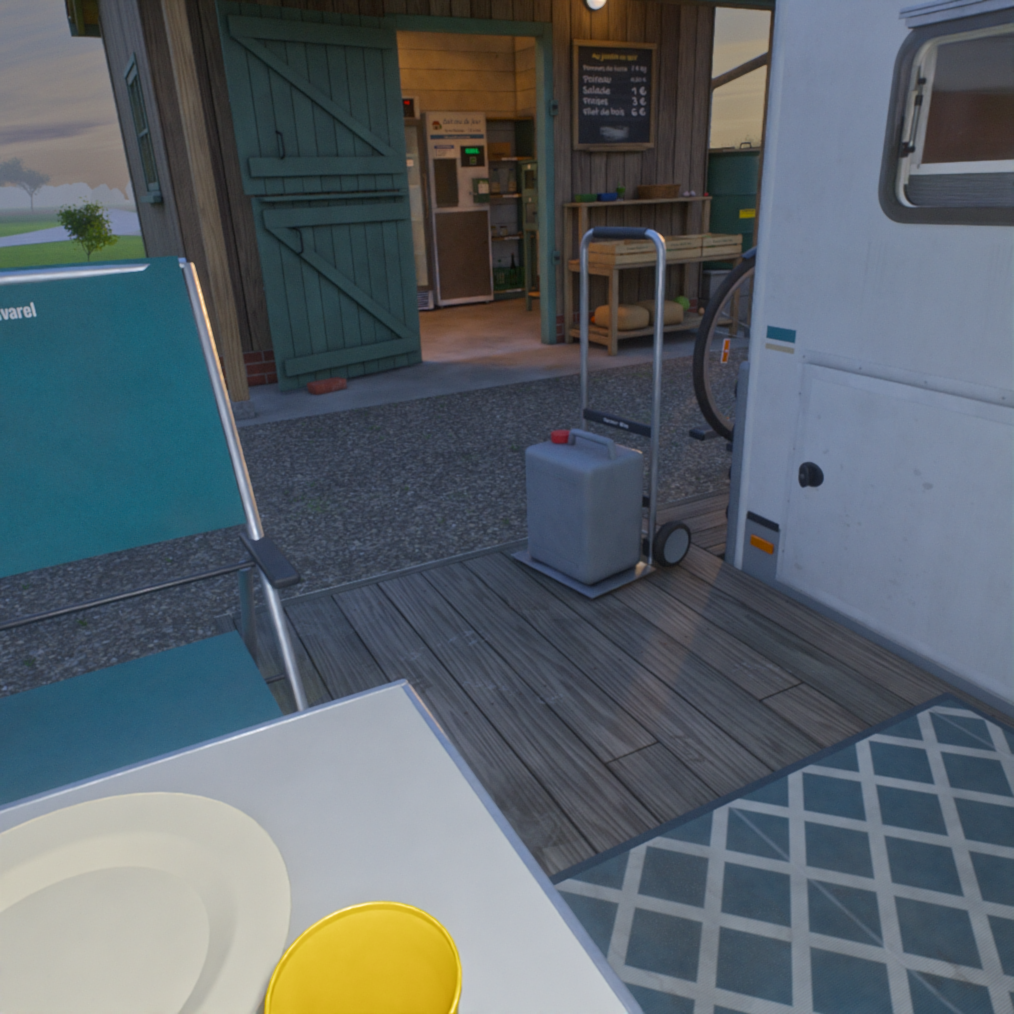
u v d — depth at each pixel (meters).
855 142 1.810
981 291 1.626
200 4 4.198
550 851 1.428
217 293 3.985
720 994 1.163
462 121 7.264
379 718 0.651
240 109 4.190
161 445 1.151
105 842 0.519
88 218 15.209
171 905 0.482
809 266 1.996
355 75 4.534
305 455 3.627
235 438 1.191
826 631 2.079
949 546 1.790
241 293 4.752
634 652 2.018
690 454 3.443
